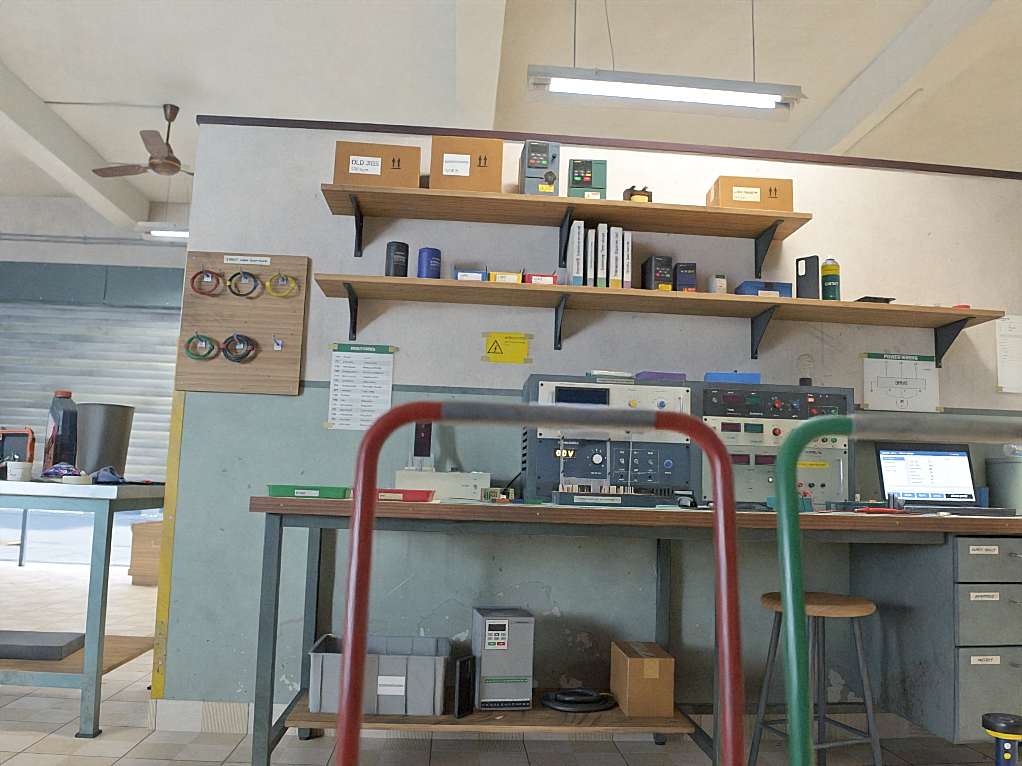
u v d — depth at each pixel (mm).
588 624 2757
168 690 2627
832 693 2789
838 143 5035
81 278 7048
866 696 2162
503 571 2758
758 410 2580
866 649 2600
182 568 2680
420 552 2746
